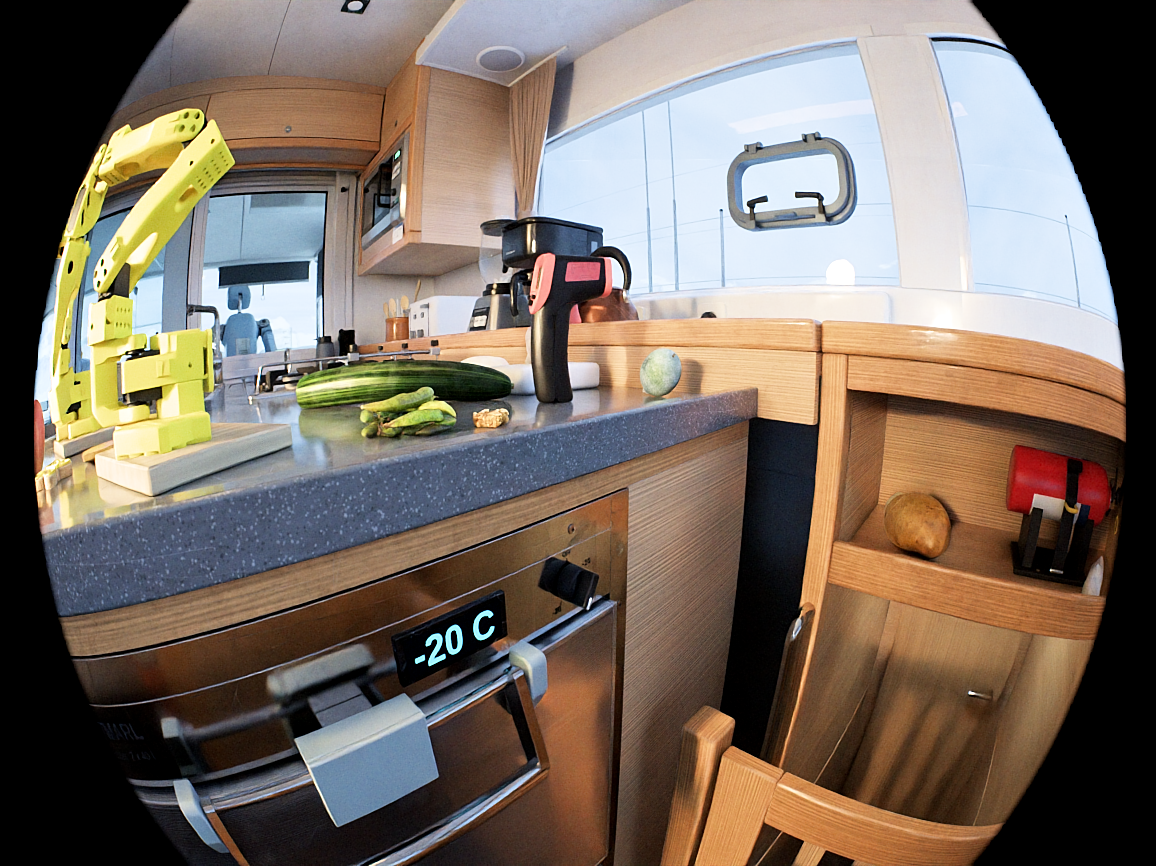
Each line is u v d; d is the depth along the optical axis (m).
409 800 0.223
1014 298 0.518
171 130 0.171
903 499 0.532
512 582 0.290
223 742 0.145
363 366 0.544
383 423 0.361
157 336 0.222
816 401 0.508
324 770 0.155
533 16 1.032
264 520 0.163
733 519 0.567
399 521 0.215
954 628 1.003
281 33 0.919
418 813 0.228
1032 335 0.492
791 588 0.978
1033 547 0.375
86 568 0.088
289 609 0.182
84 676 0.071
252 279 4.432
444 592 0.251
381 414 0.353
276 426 0.299
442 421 0.370
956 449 0.600
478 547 0.267
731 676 1.122
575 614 0.347
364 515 0.200
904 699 1.125
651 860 0.559
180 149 0.210
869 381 0.467
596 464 0.326
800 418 0.519
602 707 0.368
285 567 0.181
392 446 0.314
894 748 1.132
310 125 1.316
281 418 0.467
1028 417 0.479
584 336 0.778
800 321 0.497
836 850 0.275
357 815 0.166
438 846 0.187
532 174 1.378
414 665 0.234
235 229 3.144
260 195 2.300
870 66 0.646
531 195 1.392
